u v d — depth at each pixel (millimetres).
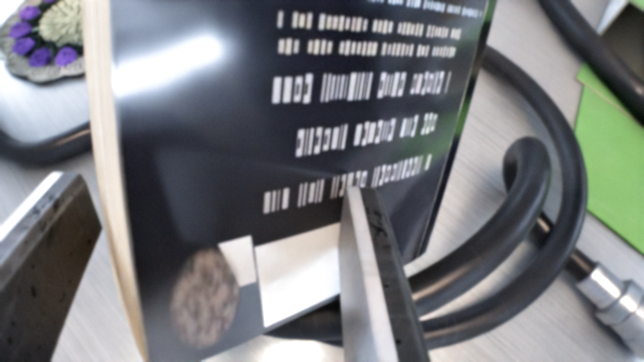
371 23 81
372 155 100
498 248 133
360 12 78
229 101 70
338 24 76
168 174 69
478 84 277
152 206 69
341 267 97
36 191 82
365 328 64
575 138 229
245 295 93
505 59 269
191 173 71
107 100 62
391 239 80
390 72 91
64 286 82
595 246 224
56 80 244
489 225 140
